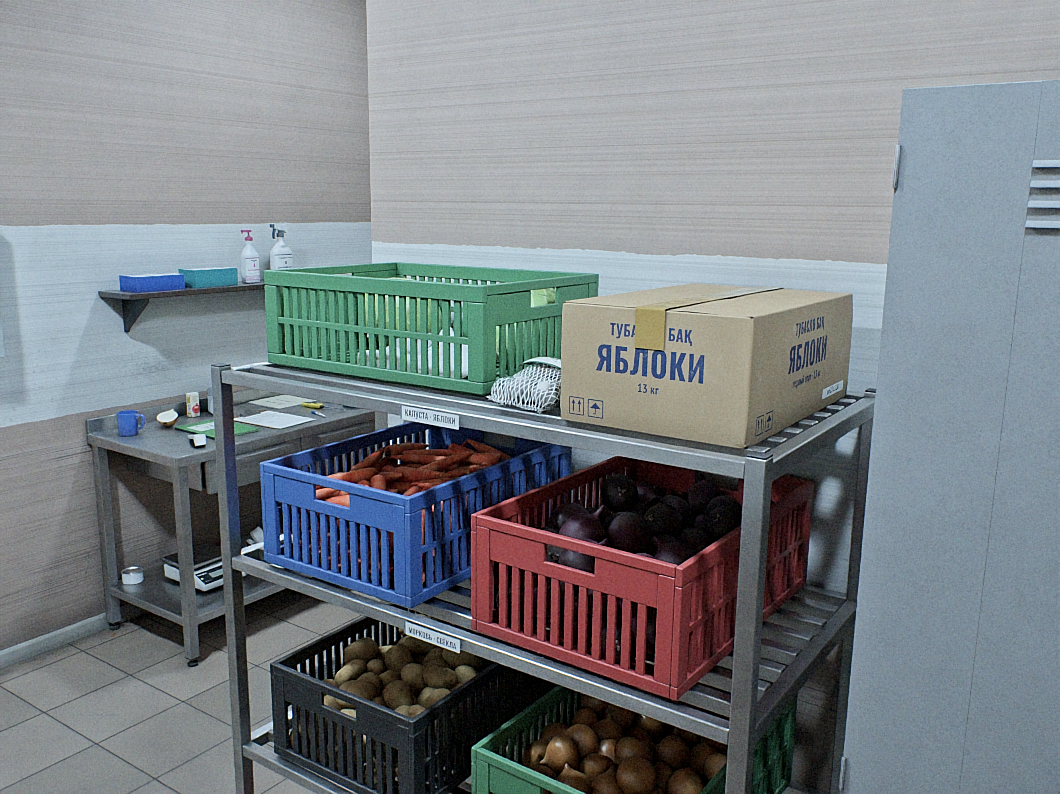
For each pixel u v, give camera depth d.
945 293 1.110
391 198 2.338
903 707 1.220
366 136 4.799
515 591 1.549
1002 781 1.163
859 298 1.718
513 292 1.668
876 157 1.661
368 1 2.278
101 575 3.878
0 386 3.445
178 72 3.879
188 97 3.932
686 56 1.834
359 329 1.769
